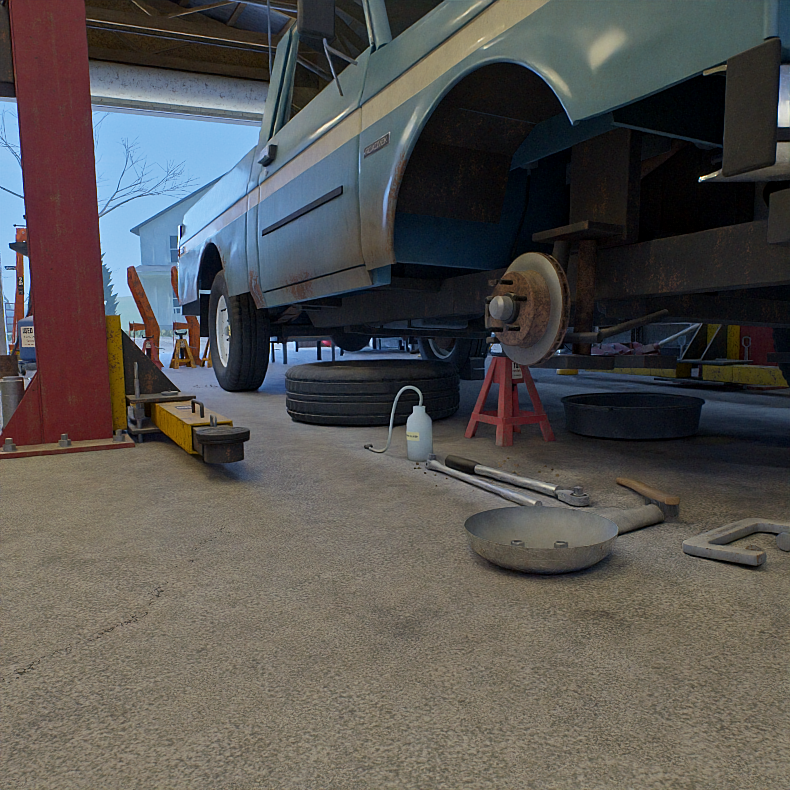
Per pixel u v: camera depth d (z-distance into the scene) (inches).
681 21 40.55
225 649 32.03
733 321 73.66
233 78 378.14
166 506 57.63
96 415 88.59
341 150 86.23
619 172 64.67
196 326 253.77
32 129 82.87
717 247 57.23
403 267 95.01
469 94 67.48
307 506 56.67
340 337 164.97
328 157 90.20
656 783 22.22
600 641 32.02
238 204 132.22
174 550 46.30
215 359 161.16
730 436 84.79
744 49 37.16
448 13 64.44
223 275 150.24
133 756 24.20
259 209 118.74
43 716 26.82
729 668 29.33
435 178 76.51
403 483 63.96
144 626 34.67
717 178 38.88
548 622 34.13
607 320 113.31
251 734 25.35
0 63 83.44
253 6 362.92
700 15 39.38
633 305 68.60
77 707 27.40
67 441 83.80
